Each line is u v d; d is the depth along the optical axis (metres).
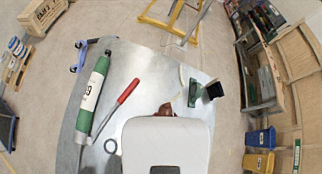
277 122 1.403
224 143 1.512
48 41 0.916
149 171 0.061
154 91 0.429
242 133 1.723
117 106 0.346
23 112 0.569
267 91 1.265
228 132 1.593
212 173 1.313
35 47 0.784
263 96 1.333
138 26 1.531
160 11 1.811
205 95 0.511
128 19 1.508
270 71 1.239
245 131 1.771
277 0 1.221
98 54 0.385
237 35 2.847
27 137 0.538
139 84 0.415
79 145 0.258
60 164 0.226
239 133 1.690
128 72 0.412
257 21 2.069
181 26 1.864
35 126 0.650
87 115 0.281
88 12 1.288
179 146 0.061
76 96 0.317
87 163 0.274
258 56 2.216
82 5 1.274
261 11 1.851
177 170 0.059
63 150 0.248
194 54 1.753
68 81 0.984
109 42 0.414
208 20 2.349
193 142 0.062
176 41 1.686
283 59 1.376
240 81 2.090
